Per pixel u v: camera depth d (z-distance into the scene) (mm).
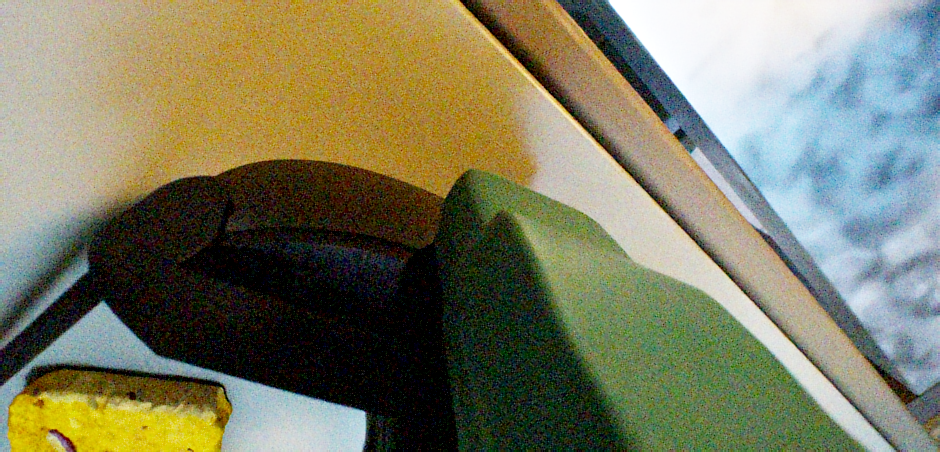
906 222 323
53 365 102
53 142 82
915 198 315
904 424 148
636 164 97
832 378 135
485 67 85
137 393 101
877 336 371
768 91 268
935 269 346
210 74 80
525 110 89
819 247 324
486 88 87
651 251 107
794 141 285
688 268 111
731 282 115
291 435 120
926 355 389
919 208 319
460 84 86
